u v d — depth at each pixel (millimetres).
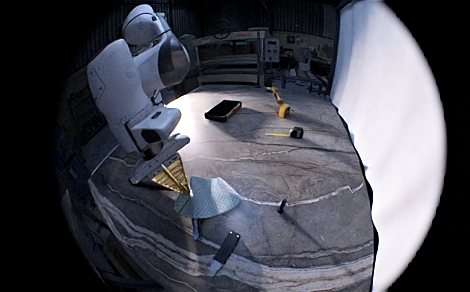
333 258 205
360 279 128
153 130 145
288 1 4202
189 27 5390
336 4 3142
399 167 210
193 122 700
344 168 423
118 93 107
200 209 315
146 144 158
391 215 181
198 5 4759
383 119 309
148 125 146
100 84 81
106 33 1379
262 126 643
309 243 251
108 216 253
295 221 302
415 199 112
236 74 1860
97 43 1289
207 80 2047
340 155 476
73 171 605
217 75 1943
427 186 81
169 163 240
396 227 147
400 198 164
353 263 175
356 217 275
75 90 1222
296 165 451
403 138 203
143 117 152
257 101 890
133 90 129
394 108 241
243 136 585
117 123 123
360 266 159
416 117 142
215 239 272
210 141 565
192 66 2348
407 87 155
